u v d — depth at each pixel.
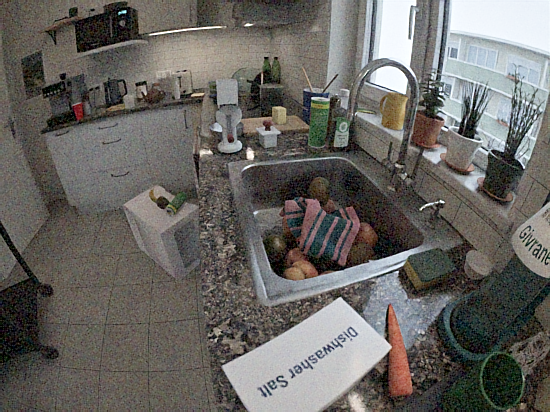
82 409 0.647
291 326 0.351
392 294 0.396
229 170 0.750
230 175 0.724
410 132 0.591
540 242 0.174
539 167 0.300
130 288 1.352
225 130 0.821
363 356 0.160
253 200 0.844
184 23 1.464
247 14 1.384
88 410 0.657
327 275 0.434
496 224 0.409
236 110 0.792
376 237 0.669
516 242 0.210
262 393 0.137
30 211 1.552
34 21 1.111
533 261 0.179
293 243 0.746
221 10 1.730
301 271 0.563
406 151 0.621
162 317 1.220
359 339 0.173
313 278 0.429
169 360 1.011
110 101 1.665
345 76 1.160
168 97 1.780
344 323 0.186
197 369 0.995
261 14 1.406
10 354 0.578
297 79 1.512
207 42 1.850
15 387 0.535
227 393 0.257
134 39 1.463
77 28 1.149
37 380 0.654
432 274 0.390
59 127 1.385
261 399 0.133
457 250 0.479
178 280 1.442
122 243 1.677
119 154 1.717
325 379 0.146
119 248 1.630
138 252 1.620
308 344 0.171
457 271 0.428
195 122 1.786
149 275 1.461
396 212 0.625
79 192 1.747
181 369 0.982
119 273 1.438
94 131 1.550
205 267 0.443
